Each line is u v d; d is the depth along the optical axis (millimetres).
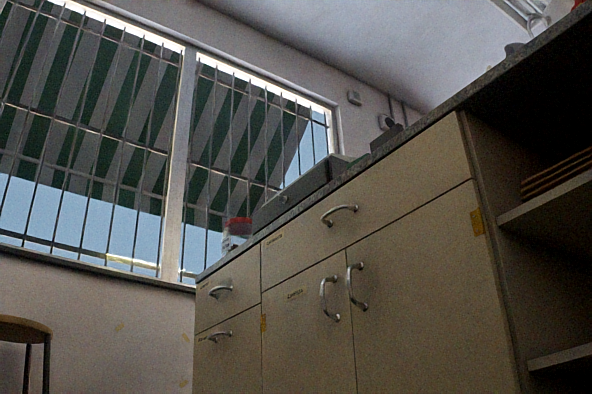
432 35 3498
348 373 1083
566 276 1010
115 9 2773
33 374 1738
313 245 1321
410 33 3481
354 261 1170
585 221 909
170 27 2940
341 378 1096
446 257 951
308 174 1452
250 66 3242
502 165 1035
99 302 2016
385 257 1089
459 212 953
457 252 932
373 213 1160
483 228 894
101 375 1890
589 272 1098
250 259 1576
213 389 1554
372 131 3702
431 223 1006
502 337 803
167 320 2162
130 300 2101
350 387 1065
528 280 899
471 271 893
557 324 901
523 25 3423
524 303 857
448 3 3245
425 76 3871
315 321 1228
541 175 867
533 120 1072
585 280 1065
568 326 926
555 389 807
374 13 3320
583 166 799
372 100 3888
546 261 978
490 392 790
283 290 1379
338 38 3513
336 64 3739
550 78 953
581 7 820
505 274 857
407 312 994
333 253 1243
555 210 863
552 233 949
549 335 866
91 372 1872
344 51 3625
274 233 1499
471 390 821
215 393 1537
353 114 3653
